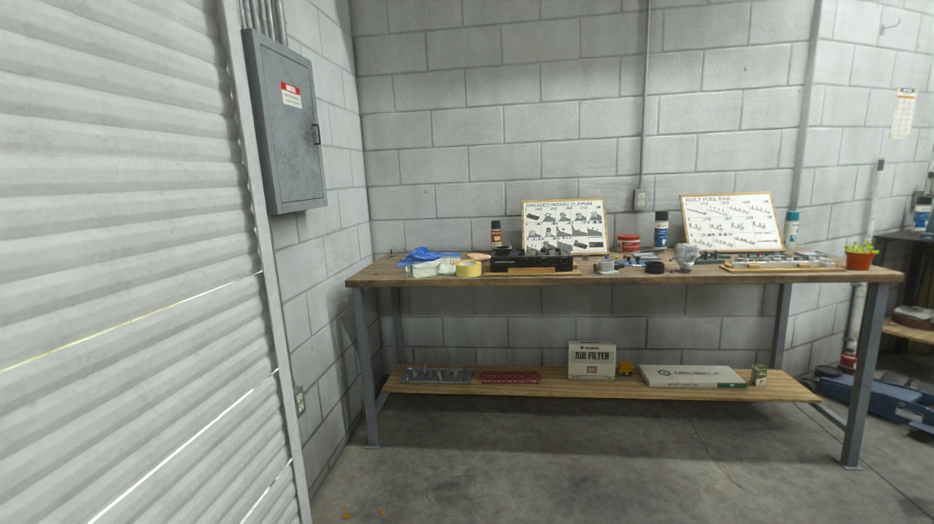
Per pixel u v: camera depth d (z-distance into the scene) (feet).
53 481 2.326
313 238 5.720
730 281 5.266
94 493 2.544
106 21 2.743
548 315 7.872
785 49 6.462
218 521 3.550
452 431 6.910
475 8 6.880
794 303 7.312
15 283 2.200
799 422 6.737
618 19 6.657
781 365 7.268
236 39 3.783
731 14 6.451
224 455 3.623
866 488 5.330
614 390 6.828
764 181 6.905
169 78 3.239
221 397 3.642
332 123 6.365
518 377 7.341
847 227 7.555
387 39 7.156
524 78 7.021
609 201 7.283
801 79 6.521
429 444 6.600
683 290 7.457
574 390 6.883
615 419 7.040
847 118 6.959
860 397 5.476
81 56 2.577
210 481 3.479
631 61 6.764
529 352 8.080
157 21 3.122
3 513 2.101
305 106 4.897
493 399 7.837
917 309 8.127
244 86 3.884
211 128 3.656
